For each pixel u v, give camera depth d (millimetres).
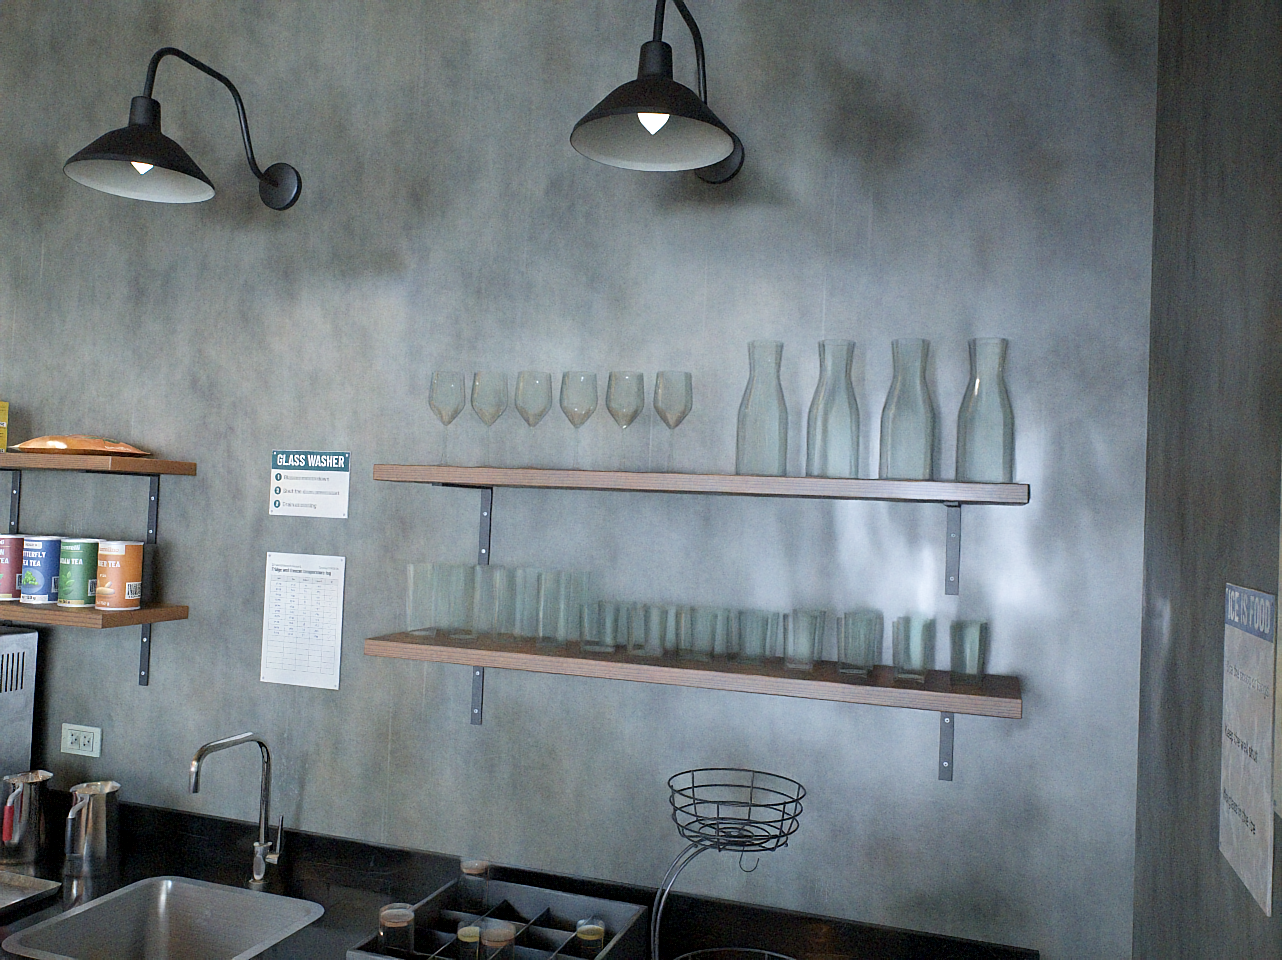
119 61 2612
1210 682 1260
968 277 1943
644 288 2145
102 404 2585
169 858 2412
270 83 2463
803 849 1996
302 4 2443
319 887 2273
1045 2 1919
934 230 1966
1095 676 1846
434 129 2317
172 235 2537
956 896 1905
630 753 2114
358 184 2374
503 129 2263
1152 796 1651
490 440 2242
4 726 2455
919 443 1958
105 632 2553
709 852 2054
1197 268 1426
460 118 2297
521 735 2191
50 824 2405
